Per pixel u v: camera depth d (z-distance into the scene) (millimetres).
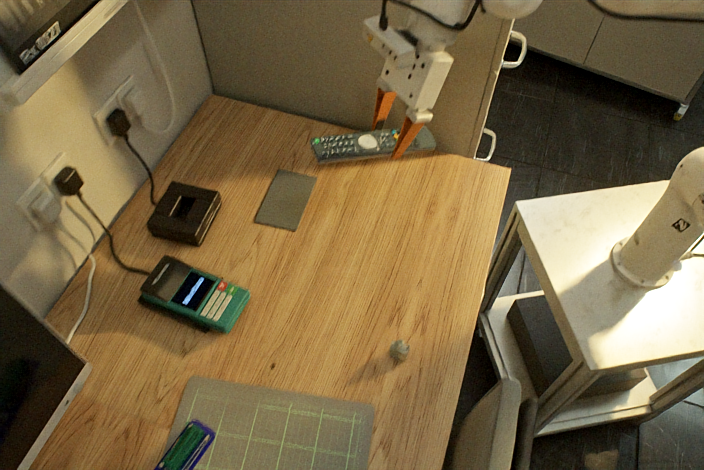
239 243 1013
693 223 964
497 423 688
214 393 848
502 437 675
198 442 796
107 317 924
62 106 843
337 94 1150
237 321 922
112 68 928
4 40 629
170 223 986
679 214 963
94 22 729
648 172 2126
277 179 1099
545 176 2108
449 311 937
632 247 1091
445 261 995
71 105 861
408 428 823
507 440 674
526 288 1821
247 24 1081
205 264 986
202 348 893
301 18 1027
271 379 865
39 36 669
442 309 939
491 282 1464
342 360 884
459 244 1017
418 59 744
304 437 812
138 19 957
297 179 1099
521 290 1817
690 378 1299
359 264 990
